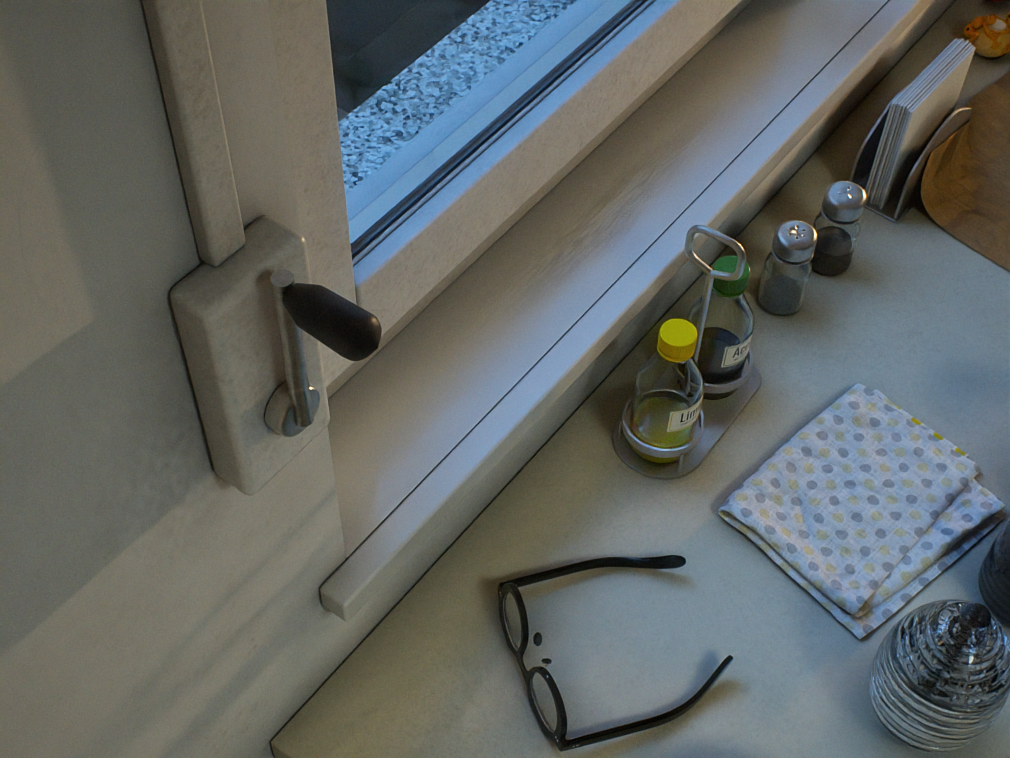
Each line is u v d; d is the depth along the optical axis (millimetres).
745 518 1117
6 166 529
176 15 544
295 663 990
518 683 1050
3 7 490
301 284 638
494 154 1041
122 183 586
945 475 1155
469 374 1066
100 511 696
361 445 1025
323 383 753
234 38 598
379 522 986
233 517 809
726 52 1298
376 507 993
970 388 1223
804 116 1245
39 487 645
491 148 1045
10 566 658
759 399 1213
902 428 1184
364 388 1057
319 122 823
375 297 986
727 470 1168
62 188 559
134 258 618
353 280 949
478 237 1070
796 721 1033
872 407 1195
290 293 636
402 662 1059
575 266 1134
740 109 1250
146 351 660
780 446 1183
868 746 1022
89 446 661
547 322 1098
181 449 728
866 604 1087
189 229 639
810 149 1390
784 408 1207
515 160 1056
